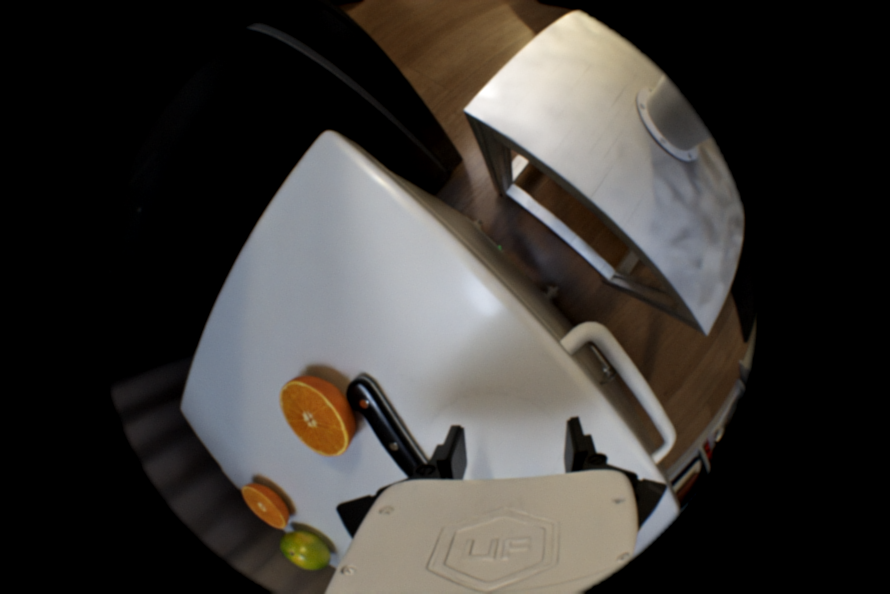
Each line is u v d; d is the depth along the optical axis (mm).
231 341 293
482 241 578
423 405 247
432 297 233
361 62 323
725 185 256
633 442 209
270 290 269
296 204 250
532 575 56
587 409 215
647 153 306
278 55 217
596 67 296
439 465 151
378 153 573
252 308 278
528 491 98
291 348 272
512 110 346
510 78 337
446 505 99
